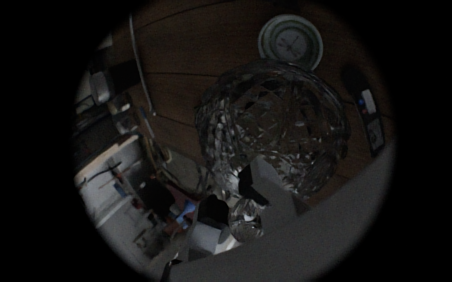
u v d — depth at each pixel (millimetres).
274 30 201
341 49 173
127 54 444
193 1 237
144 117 569
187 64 337
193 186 2860
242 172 84
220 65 297
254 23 218
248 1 198
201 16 252
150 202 3544
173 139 547
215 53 287
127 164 2766
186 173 2711
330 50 183
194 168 2442
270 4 186
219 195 2494
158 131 582
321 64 203
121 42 429
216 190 2451
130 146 2750
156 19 303
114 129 2761
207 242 86
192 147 505
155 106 502
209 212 89
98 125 2980
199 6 241
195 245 81
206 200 95
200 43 290
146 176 3282
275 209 51
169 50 340
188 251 72
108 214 3666
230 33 249
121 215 3847
